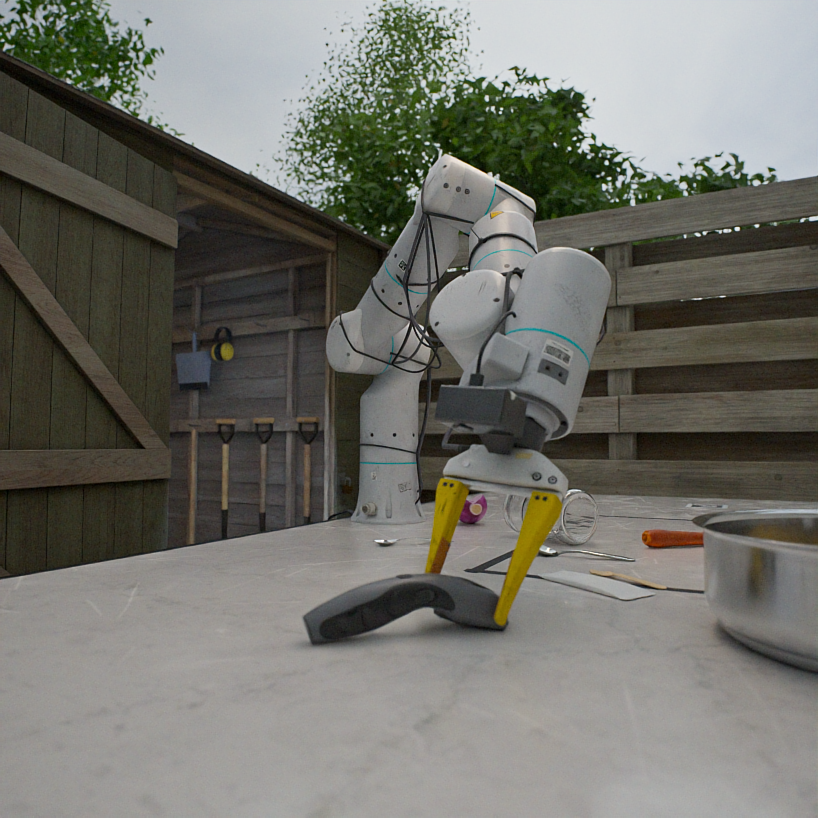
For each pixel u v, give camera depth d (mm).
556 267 657
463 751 324
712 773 298
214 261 3752
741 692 397
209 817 263
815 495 2183
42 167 1508
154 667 443
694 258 2537
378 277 1175
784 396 2249
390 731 347
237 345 3617
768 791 280
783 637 428
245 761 312
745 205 2345
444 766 308
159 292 1944
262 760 313
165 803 272
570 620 569
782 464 2241
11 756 309
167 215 1983
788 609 425
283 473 3392
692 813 265
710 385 2483
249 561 851
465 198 996
